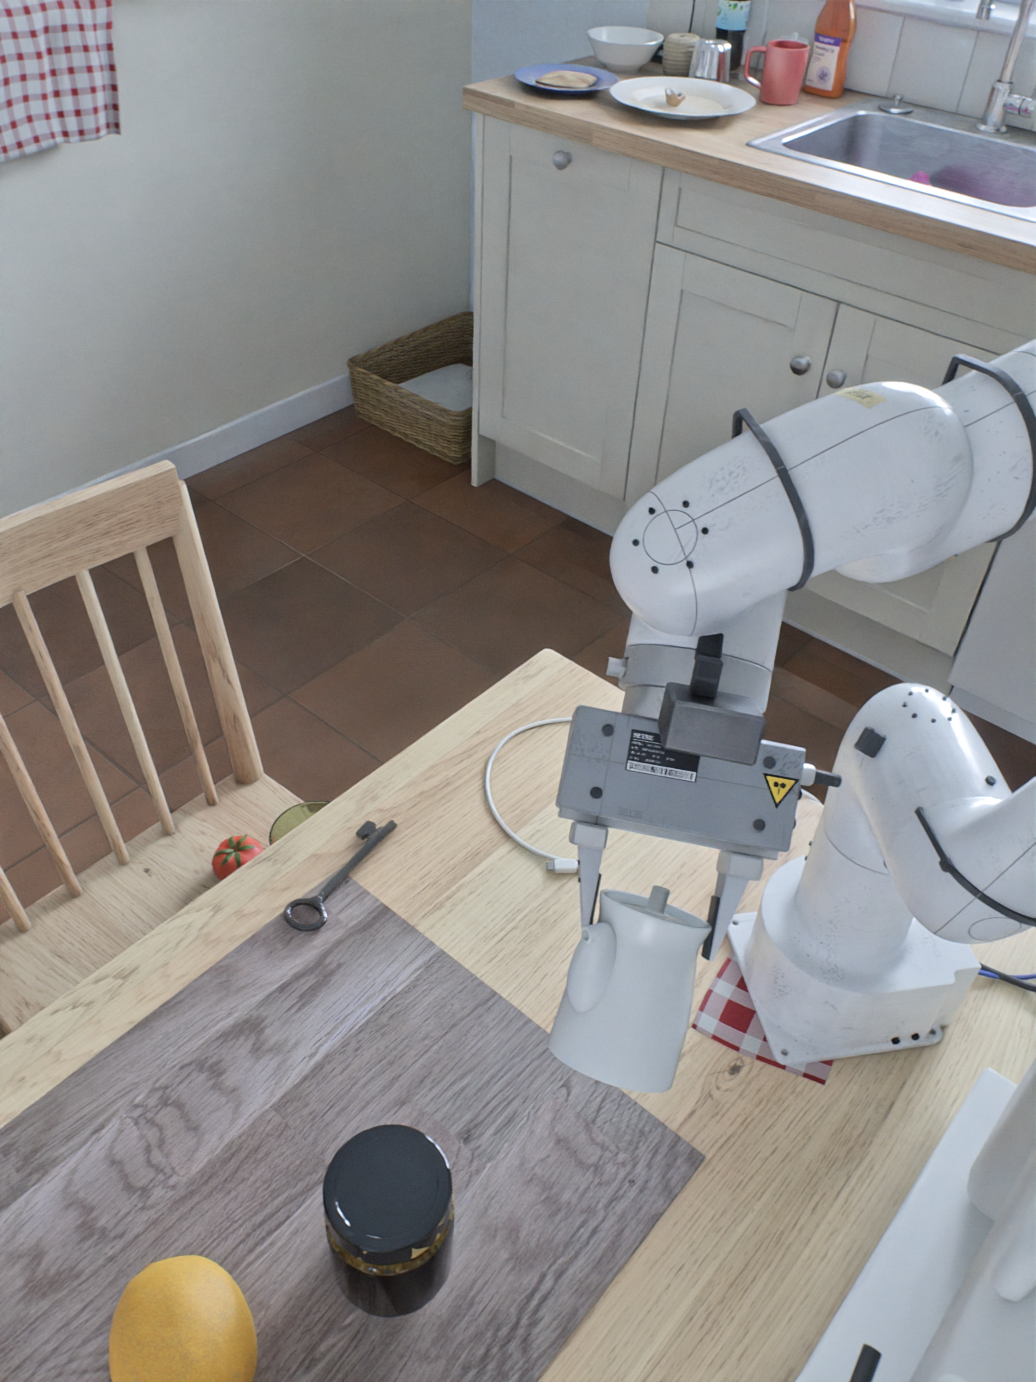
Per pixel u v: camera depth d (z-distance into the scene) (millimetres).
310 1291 670
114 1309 658
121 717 2112
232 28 2320
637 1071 534
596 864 566
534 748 1029
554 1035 557
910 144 2133
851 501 490
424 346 3133
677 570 514
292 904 875
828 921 758
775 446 506
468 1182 723
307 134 2580
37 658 1115
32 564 1074
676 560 514
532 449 2587
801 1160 745
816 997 773
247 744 1349
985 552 1960
